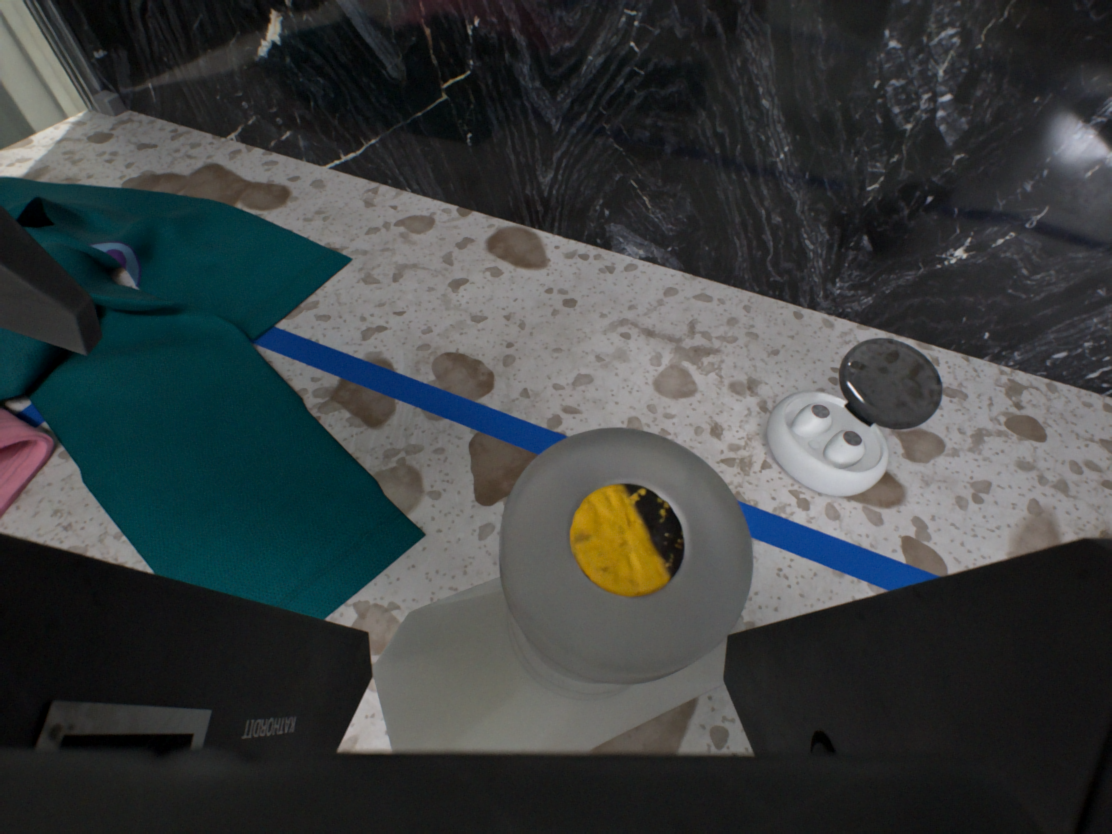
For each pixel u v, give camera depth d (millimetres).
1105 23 280
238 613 71
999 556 333
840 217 399
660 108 397
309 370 408
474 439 375
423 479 355
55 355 395
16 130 862
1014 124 323
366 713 275
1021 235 361
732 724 276
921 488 360
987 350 423
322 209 528
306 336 428
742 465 367
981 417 396
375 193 546
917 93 331
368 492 346
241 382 396
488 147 476
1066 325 388
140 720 54
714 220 439
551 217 501
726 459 370
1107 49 287
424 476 357
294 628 86
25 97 807
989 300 397
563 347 428
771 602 313
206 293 450
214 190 543
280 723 82
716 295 468
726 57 358
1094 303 371
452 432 378
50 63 820
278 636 81
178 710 59
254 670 75
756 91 365
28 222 465
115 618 51
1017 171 338
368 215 524
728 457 371
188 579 311
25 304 97
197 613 63
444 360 417
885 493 357
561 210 491
